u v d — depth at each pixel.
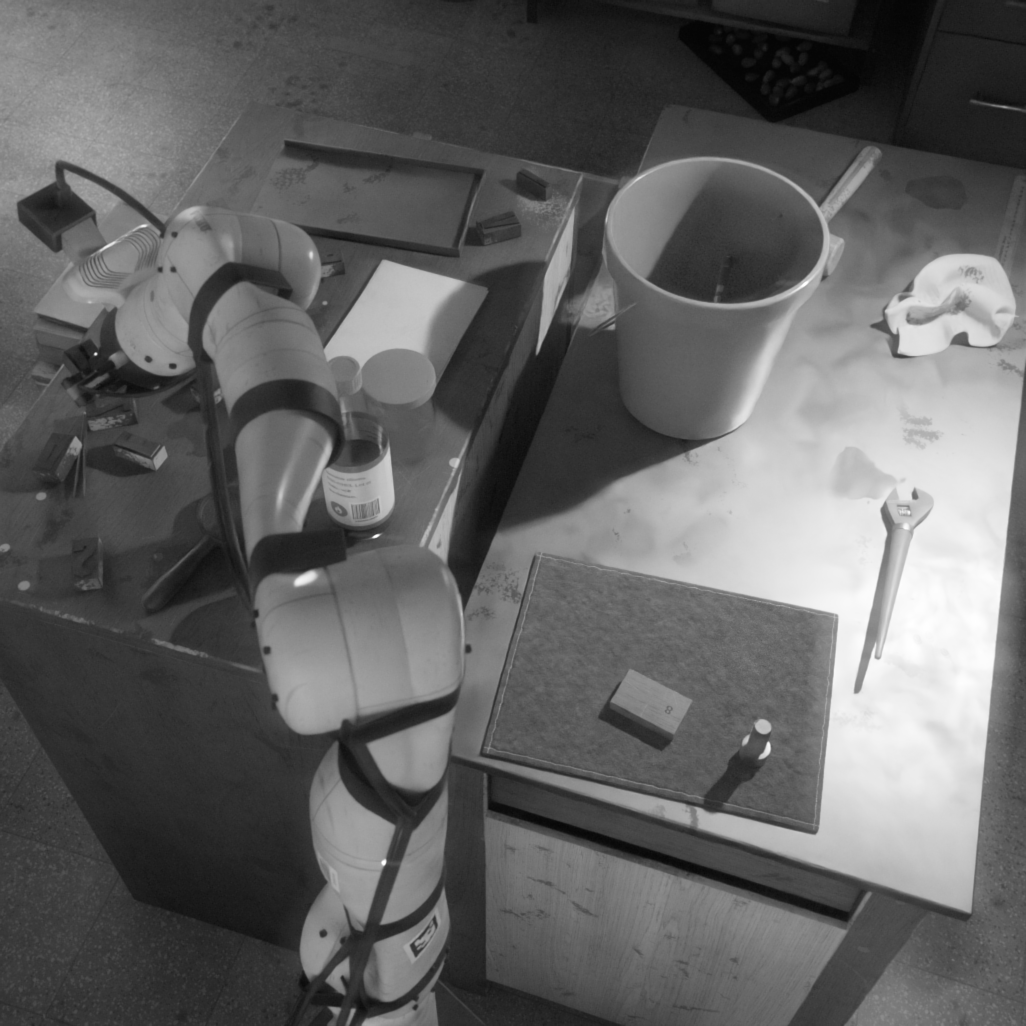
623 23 3.784
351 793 0.807
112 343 1.023
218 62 3.643
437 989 1.295
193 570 1.412
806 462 1.652
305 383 0.788
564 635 1.489
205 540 1.427
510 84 3.606
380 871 0.838
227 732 1.531
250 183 1.811
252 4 3.811
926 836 1.355
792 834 1.353
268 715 1.456
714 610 1.512
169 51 3.668
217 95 3.555
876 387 1.730
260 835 1.778
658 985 1.804
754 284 1.671
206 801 1.737
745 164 1.573
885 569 1.554
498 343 1.634
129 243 1.008
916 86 3.251
